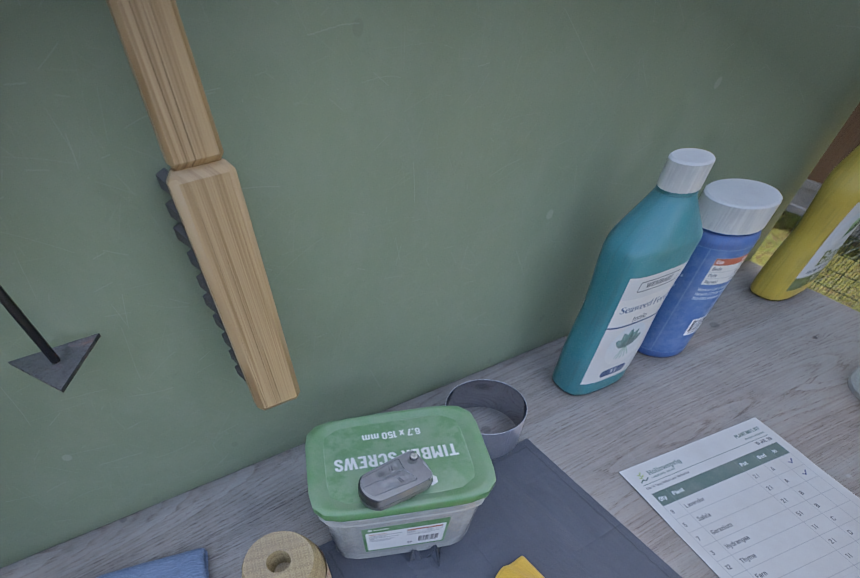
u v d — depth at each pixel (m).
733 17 0.381
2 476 0.388
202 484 0.514
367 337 0.462
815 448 0.493
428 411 0.414
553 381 0.579
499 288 0.497
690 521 0.450
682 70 0.397
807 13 0.413
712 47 0.394
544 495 0.478
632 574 0.422
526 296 0.528
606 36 0.344
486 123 0.352
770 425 0.516
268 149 0.298
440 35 0.294
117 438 0.414
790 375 0.559
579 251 0.512
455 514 0.406
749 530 0.440
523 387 0.576
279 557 0.368
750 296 0.657
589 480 0.487
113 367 0.361
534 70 0.338
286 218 0.336
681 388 0.558
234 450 0.496
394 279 0.423
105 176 0.269
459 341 0.533
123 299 0.326
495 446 0.490
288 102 0.284
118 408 0.391
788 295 0.637
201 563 0.442
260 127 0.287
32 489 0.413
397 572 0.437
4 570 0.467
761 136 0.508
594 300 0.467
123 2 0.182
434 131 0.338
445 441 0.393
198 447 0.468
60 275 0.297
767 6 0.388
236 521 0.485
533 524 0.459
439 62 0.305
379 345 0.478
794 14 0.407
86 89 0.239
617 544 0.440
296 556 0.356
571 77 0.356
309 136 0.303
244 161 0.296
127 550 0.472
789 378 0.557
